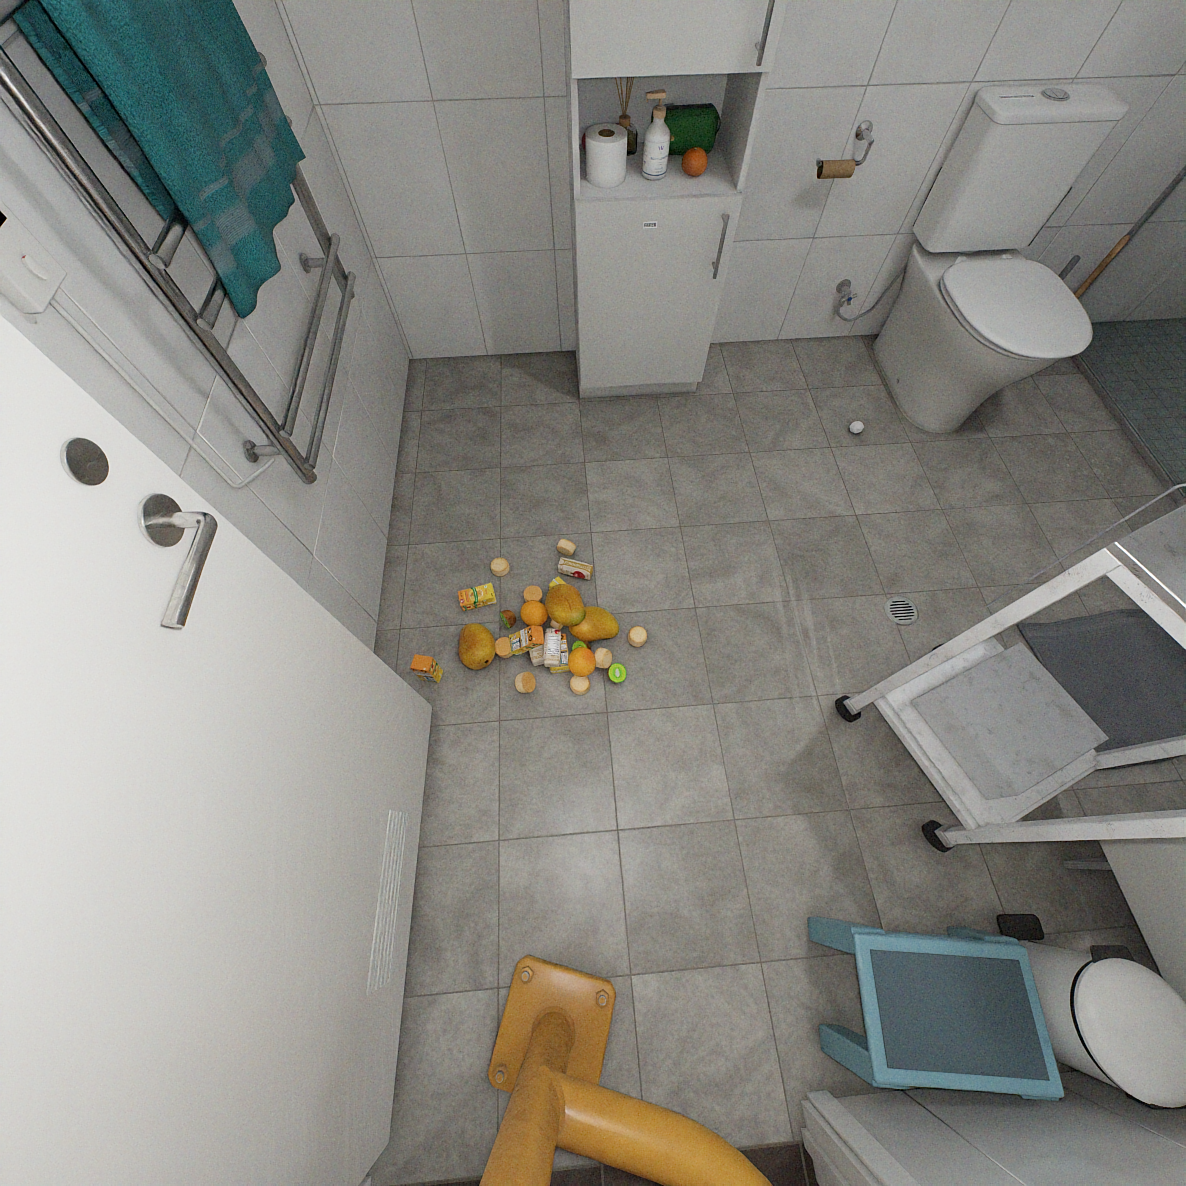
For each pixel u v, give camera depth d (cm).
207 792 58.8
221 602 62.2
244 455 98.0
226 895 61.1
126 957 47.9
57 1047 41.5
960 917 122.8
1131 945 120.3
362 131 144.3
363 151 148.3
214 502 88.9
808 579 164.1
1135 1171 78.3
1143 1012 91.0
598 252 147.2
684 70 114.1
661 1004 115.2
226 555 63.4
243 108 83.2
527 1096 73.2
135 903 49.0
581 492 179.5
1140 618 156.7
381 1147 100.5
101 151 71.3
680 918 122.6
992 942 105.0
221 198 76.3
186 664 56.4
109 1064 45.8
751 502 177.7
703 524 173.6
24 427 40.9
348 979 90.0
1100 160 165.5
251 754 66.6
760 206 169.5
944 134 155.9
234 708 63.8
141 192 77.8
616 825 131.8
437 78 135.8
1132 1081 88.1
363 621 146.9
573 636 155.2
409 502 177.5
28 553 40.8
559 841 130.0
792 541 170.5
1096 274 186.4
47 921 41.1
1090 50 141.3
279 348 113.0
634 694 147.1
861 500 178.2
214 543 61.4
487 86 138.0
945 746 118.8
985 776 111.2
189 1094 54.5
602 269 151.6
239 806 64.0
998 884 125.9
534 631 144.4
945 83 145.3
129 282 74.4
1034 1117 94.6
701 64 113.4
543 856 128.5
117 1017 46.8
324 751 84.9
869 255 186.9
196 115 73.2
